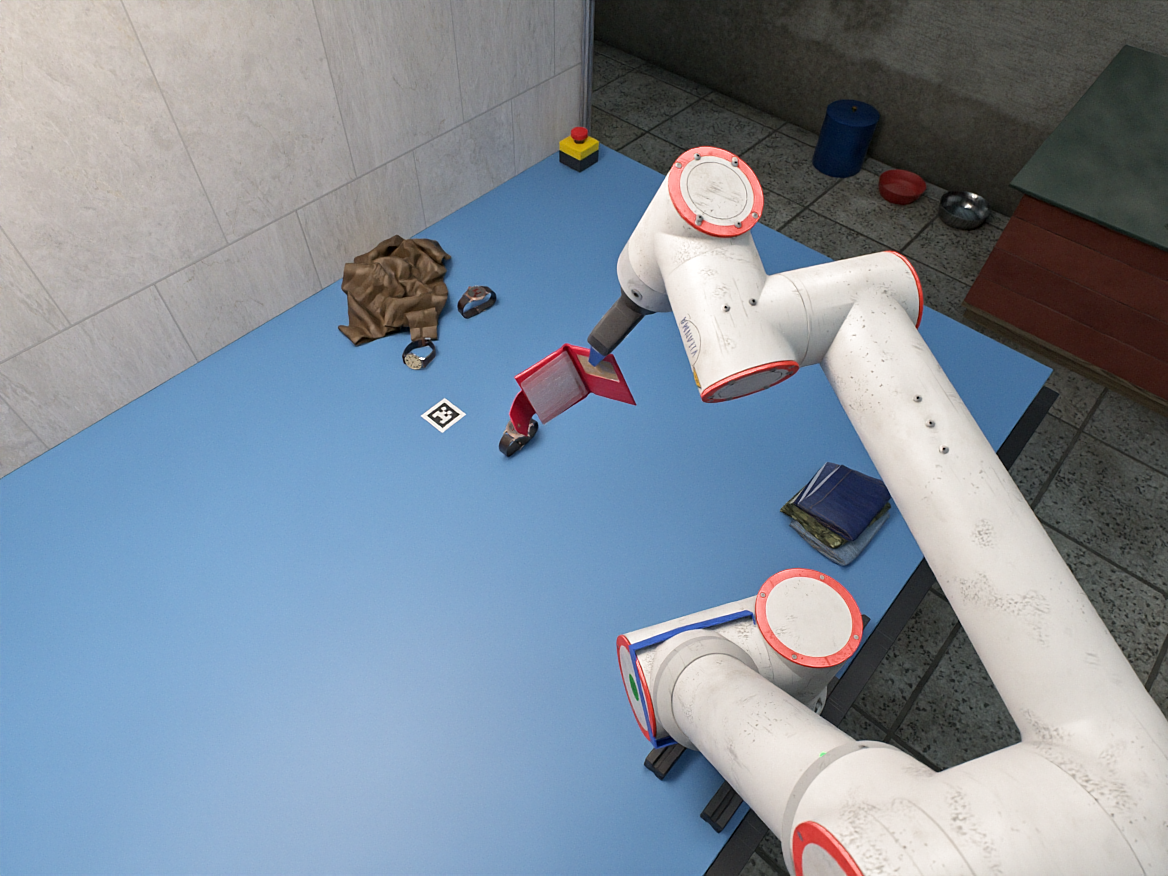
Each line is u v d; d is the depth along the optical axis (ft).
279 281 4.600
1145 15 7.362
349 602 3.533
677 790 3.045
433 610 3.514
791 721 1.841
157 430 4.152
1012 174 9.066
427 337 4.579
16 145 3.177
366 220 4.855
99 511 3.823
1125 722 1.399
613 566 3.671
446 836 2.929
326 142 4.311
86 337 3.871
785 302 1.845
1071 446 7.142
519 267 5.059
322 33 3.931
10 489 3.897
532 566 3.664
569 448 4.116
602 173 5.763
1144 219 6.427
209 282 4.237
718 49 10.790
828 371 1.932
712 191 1.873
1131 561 6.374
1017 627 1.523
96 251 3.670
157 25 3.330
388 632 3.444
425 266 4.865
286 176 4.236
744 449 4.129
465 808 2.992
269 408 4.261
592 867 2.871
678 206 1.834
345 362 4.492
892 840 1.270
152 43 3.354
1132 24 7.470
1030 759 1.392
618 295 4.899
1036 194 6.714
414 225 5.206
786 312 1.840
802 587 2.721
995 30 8.304
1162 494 6.803
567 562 3.681
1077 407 7.440
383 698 3.257
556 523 3.818
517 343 4.612
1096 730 1.407
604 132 10.467
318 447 4.095
